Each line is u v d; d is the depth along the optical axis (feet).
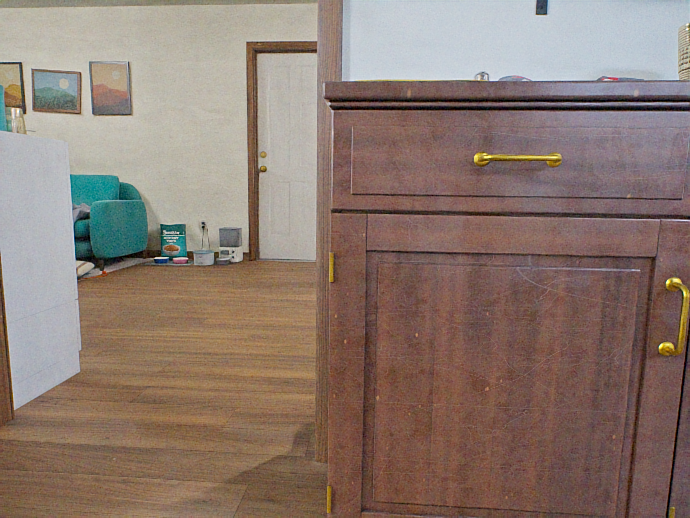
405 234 2.277
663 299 2.225
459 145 2.190
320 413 3.924
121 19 14.892
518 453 2.391
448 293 2.306
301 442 4.301
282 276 12.770
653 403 2.296
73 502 3.431
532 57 3.457
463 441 2.404
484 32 3.458
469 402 2.374
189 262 14.955
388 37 3.514
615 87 2.107
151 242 15.828
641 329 2.274
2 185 4.617
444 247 2.271
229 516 3.308
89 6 14.884
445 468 2.432
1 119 4.735
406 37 3.505
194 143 15.256
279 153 15.344
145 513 3.326
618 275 2.232
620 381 2.300
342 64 3.566
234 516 3.308
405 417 2.411
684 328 2.126
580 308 2.267
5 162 4.646
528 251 2.243
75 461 3.948
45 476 3.736
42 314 5.210
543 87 2.130
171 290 10.767
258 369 6.055
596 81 2.113
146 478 3.730
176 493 3.550
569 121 2.148
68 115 15.448
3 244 4.647
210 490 3.592
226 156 15.235
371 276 2.340
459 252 2.271
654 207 2.171
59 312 5.486
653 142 2.123
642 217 2.247
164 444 4.233
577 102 2.153
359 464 2.459
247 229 15.513
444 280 2.298
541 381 2.330
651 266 2.230
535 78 3.475
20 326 4.895
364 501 2.510
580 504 2.403
